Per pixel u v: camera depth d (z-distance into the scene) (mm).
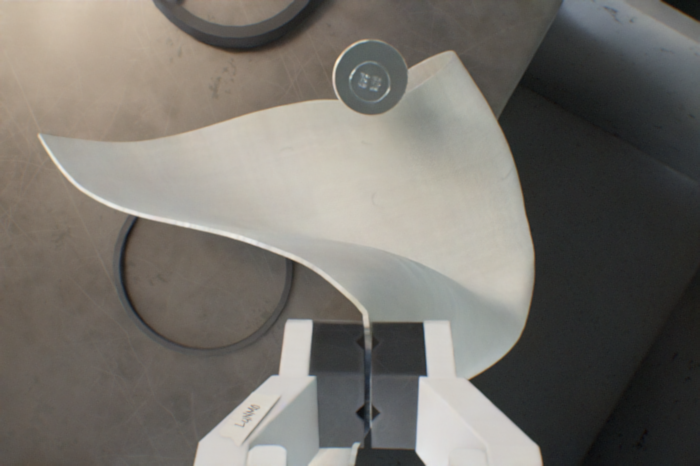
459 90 282
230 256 308
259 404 145
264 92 302
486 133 292
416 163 295
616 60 848
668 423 1076
